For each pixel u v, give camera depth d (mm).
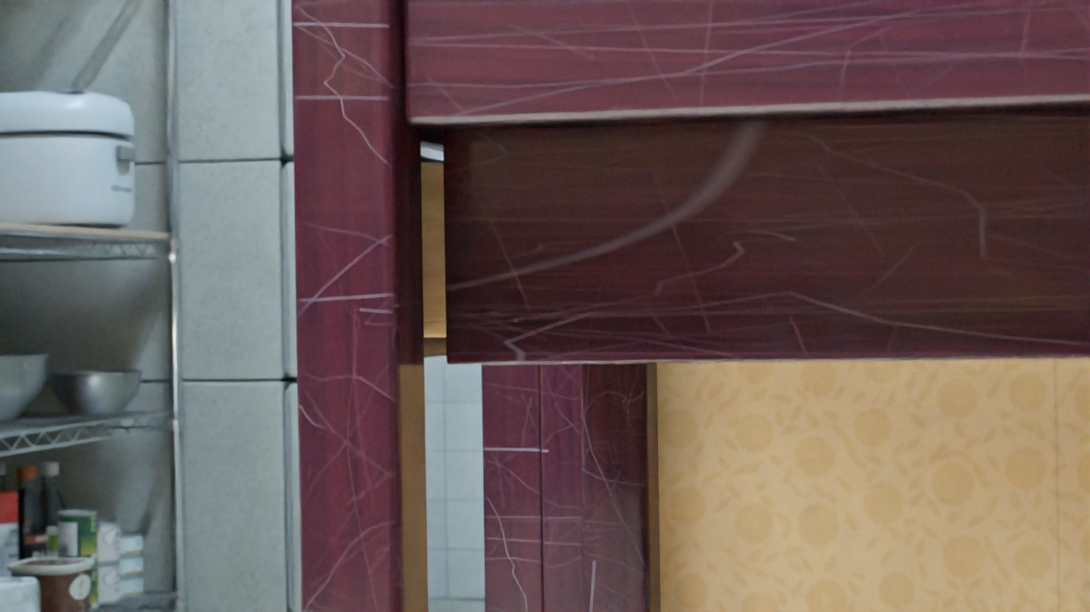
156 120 3978
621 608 1020
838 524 1041
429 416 4541
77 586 3591
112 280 3999
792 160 660
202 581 3963
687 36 632
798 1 625
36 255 4033
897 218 653
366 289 645
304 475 650
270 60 3928
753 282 663
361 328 645
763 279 663
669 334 669
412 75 651
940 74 616
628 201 672
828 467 1042
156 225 3979
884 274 654
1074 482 1016
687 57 632
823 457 1042
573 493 1058
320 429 648
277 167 3928
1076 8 607
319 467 648
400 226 648
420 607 662
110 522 3826
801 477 1045
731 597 1053
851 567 1040
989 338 648
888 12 619
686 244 668
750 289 664
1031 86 610
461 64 647
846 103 622
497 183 681
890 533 1035
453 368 4529
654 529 1032
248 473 3942
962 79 615
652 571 1025
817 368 1043
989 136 647
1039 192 644
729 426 1052
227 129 3947
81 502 4015
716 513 1054
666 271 669
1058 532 1018
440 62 649
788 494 1046
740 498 1051
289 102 3920
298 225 650
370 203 644
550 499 1060
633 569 1019
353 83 645
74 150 3646
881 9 619
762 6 627
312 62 648
